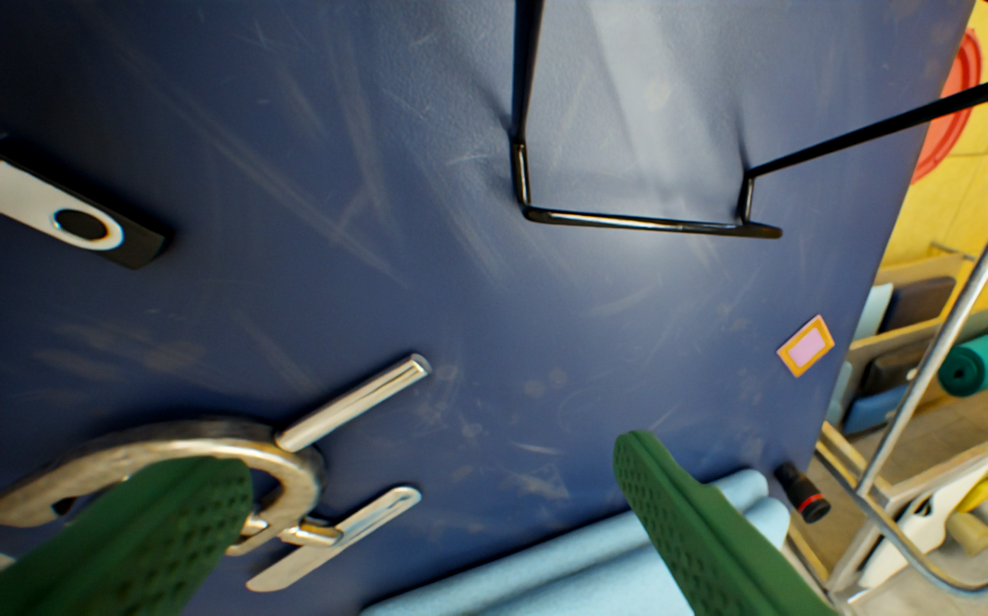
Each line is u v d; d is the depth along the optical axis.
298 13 0.122
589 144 0.179
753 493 0.397
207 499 0.064
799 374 0.359
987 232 1.732
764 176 0.227
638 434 0.112
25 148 0.115
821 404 0.422
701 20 0.170
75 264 0.133
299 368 0.181
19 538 0.175
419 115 0.147
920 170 0.990
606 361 0.260
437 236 0.173
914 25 0.212
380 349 0.191
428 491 0.258
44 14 0.104
